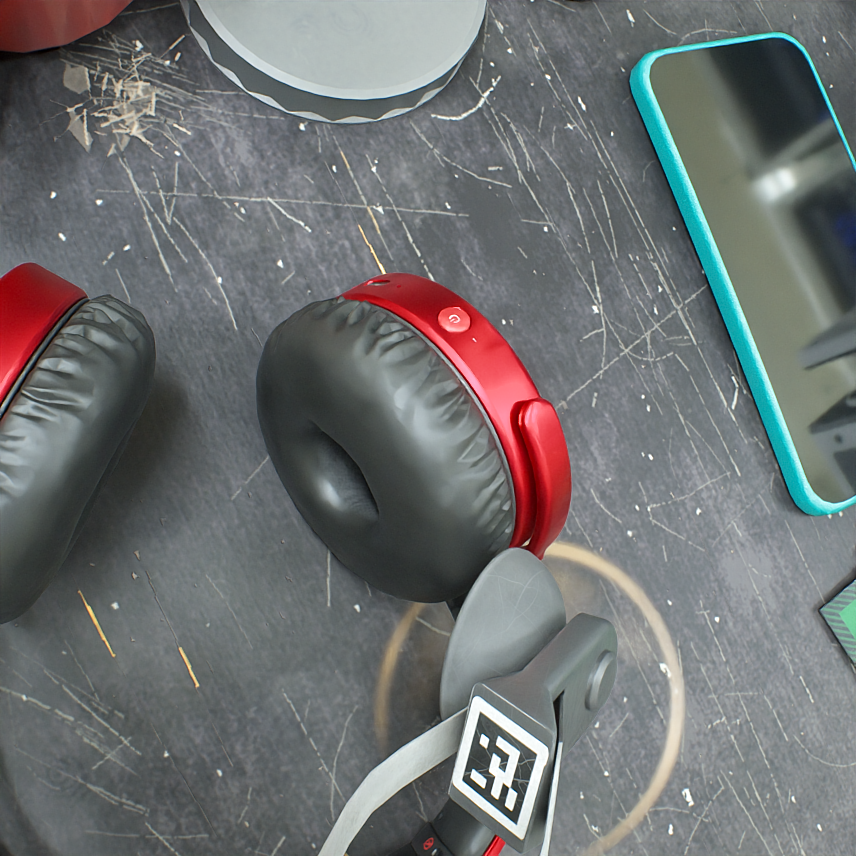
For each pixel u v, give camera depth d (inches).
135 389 7.42
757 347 12.12
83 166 9.85
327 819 9.57
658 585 11.41
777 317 12.33
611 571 11.19
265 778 9.43
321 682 9.82
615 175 12.23
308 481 8.90
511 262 11.47
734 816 11.23
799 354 12.35
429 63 10.89
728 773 11.30
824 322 12.60
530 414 7.89
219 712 9.40
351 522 8.80
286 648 9.76
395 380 7.57
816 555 12.31
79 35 9.66
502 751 6.39
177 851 8.99
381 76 10.65
